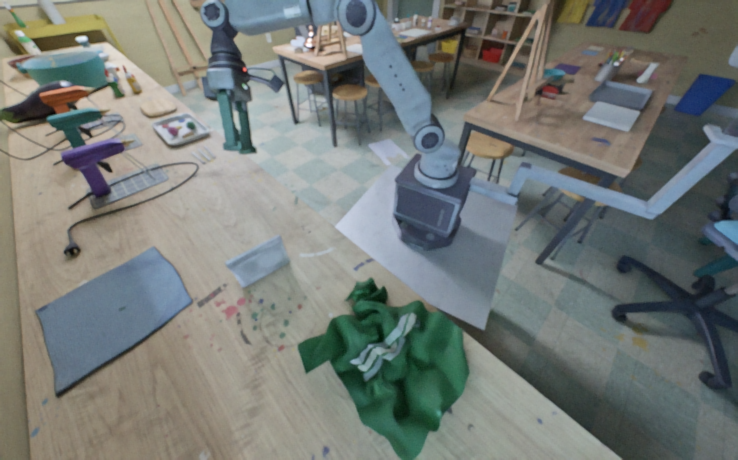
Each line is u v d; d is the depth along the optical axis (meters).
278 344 0.476
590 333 1.319
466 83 3.755
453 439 0.383
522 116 1.376
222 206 0.733
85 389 0.429
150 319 0.505
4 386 0.424
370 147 2.565
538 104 1.462
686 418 1.080
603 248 1.690
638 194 2.055
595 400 1.124
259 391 0.426
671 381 1.172
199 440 0.384
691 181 0.469
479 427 0.392
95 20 2.513
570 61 2.029
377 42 0.485
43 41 2.635
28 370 0.449
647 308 1.281
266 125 2.898
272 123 2.931
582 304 1.426
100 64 1.338
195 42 3.476
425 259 0.811
